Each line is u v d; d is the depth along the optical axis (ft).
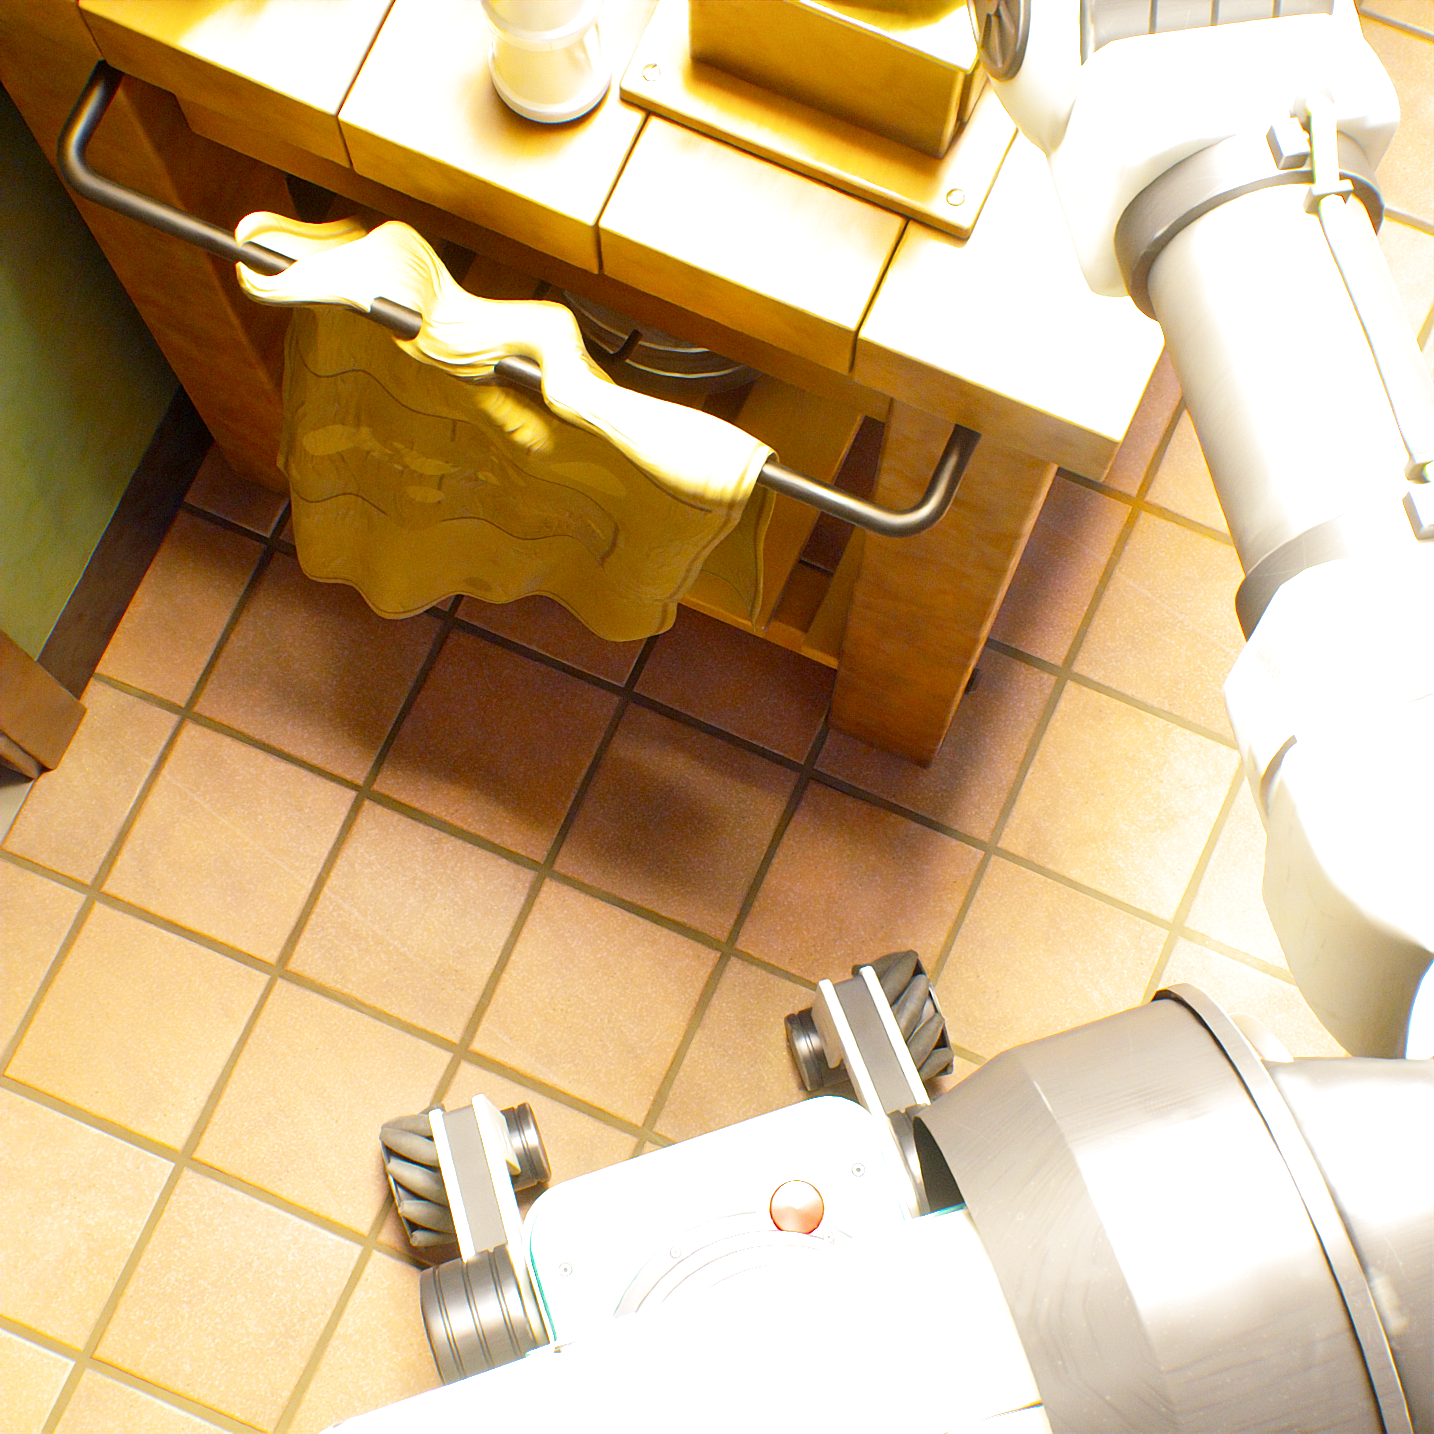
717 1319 1.893
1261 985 6.540
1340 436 2.250
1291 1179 1.822
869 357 3.921
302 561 5.382
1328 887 2.065
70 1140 6.455
